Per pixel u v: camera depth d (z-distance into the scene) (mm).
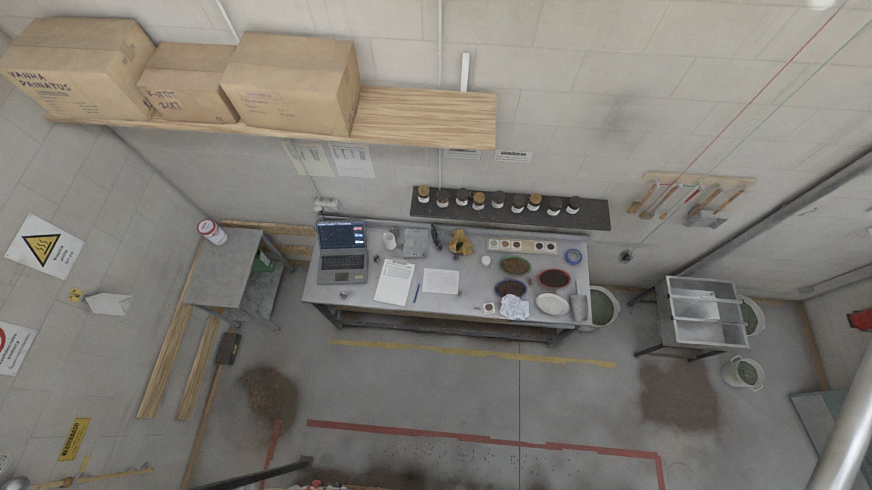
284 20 1447
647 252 2915
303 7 1394
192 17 1468
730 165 1961
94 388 2141
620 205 2374
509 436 3084
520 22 1376
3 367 1688
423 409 3166
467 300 2610
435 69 1587
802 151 1830
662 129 1779
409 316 3481
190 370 2943
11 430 1741
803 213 2284
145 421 2531
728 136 1784
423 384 3245
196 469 2993
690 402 3185
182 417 2850
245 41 1445
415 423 3123
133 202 2304
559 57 1489
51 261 1856
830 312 3256
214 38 1543
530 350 3357
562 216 2279
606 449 3045
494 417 3140
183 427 2913
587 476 2970
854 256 2701
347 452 3039
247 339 3399
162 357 2600
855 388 942
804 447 3049
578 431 3098
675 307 3210
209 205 2832
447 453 3035
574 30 1385
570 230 2710
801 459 3015
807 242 2583
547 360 3322
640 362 3315
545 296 2614
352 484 2951
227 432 3098
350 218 2787
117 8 1460
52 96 1470
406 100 1617
